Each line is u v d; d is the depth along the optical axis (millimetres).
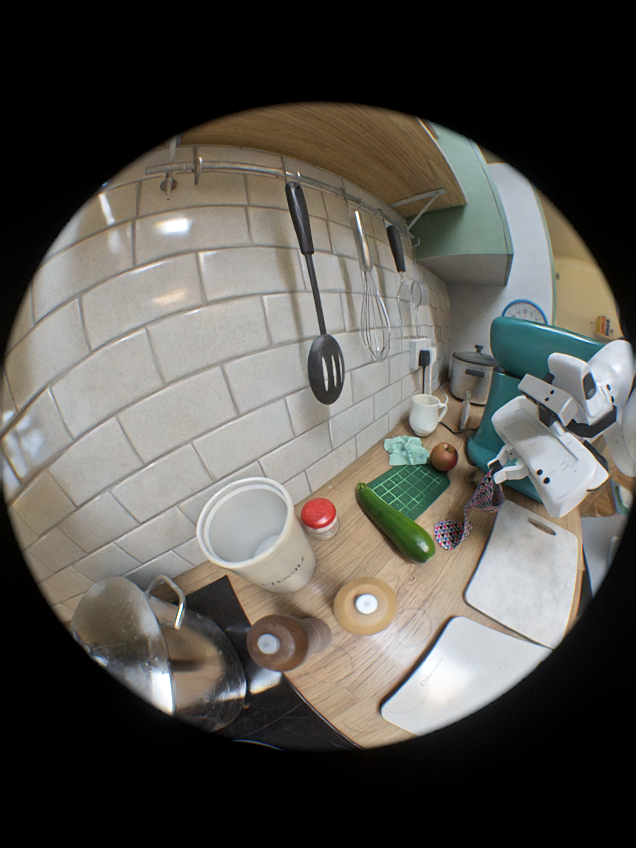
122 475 141
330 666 103
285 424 288
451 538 225
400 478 373
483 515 236
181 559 218
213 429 217
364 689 66
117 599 57
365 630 75
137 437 149
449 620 118
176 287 127
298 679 87
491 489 162
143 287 102
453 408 587
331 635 141
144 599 76
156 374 149
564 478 67
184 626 90
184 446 195
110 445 125
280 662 56
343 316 293
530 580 90
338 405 352
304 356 271
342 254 240
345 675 89
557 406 78
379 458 447
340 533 294
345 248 237
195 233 107
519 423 159
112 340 101
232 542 216
